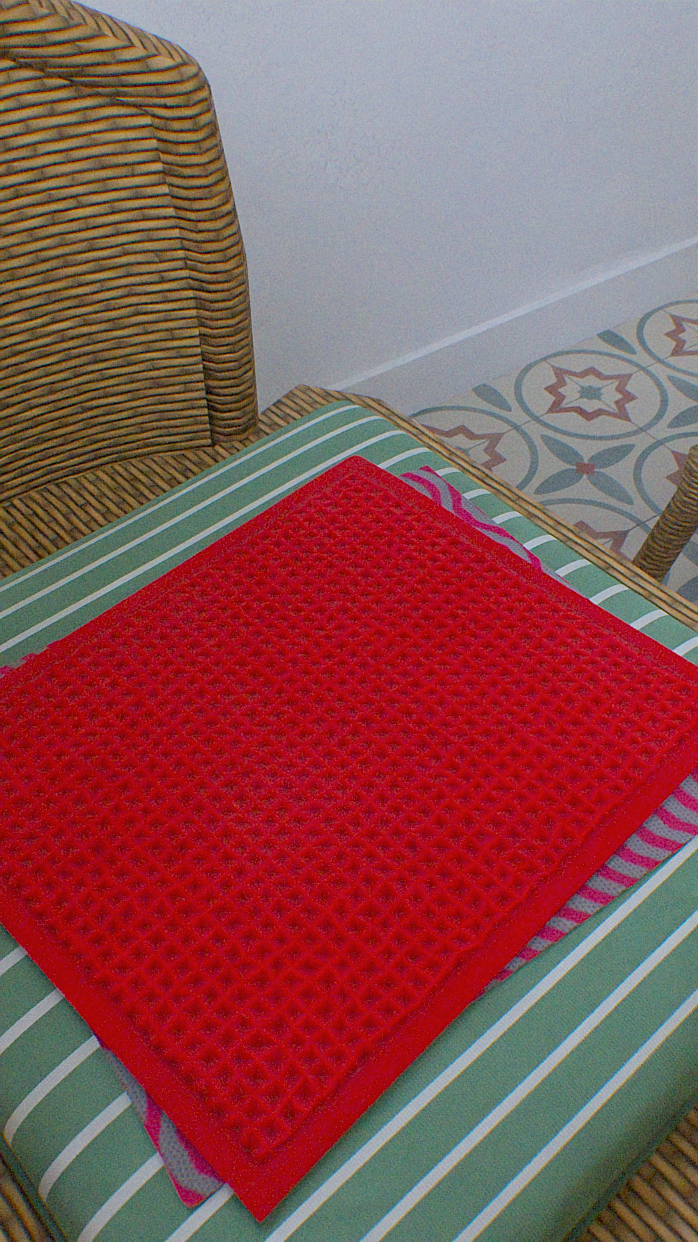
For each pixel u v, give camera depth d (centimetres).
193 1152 33.3
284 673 45.8
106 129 52.3
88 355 58.1
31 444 59.4
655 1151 37.5
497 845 40.3
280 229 103.7
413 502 53.0
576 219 126.4
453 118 107.4
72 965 37.2
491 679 45.7
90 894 38.9
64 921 38.3
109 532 53.1
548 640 47.1
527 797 41.7
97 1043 35.8
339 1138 33.6
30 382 57.5
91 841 40.3
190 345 59.3
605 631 47.4
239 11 88.5
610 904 39.1
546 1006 36.6
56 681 45.6
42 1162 34.3
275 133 97.2
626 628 47.6
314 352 115.6
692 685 45.3
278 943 37.5
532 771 42.5
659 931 38.4
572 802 41.5
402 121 104.2
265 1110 33.8
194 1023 35.6
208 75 90.3
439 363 126.1
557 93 113.2
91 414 60.2
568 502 118.1
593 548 57.5
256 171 98.4
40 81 50.2
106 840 40.3
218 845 40.1
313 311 112.1
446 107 106.2
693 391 131.4
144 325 58.1
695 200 136.8
